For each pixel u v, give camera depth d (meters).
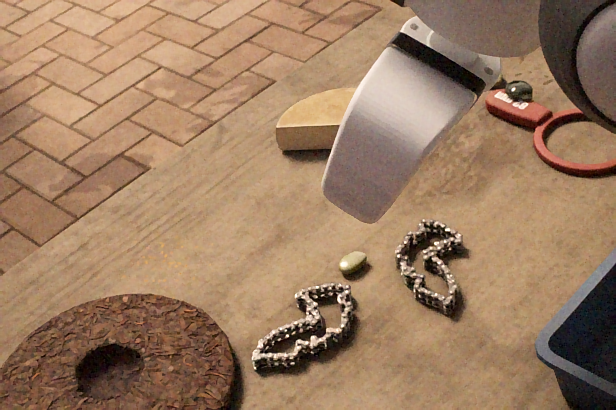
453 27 0.516
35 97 2.752
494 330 0.787
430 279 0.841
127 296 0.855
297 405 0.761
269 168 0.988
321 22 2.823
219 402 0.753
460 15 0.509
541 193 0.901
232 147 1.024
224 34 2.848
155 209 0.966
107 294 0.886
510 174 0.928
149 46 2.863
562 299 0.800
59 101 2.714
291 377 0.783
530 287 0.816
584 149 0.939
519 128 0.978
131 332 0.812
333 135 0.983
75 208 2.341
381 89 0.528
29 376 0.793
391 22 1.166
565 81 0.412
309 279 0.863
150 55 2.823
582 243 0.845
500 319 0.795
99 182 2.404
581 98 0.407
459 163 0.951
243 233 0.921
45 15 3.122
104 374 0.804
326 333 0.795
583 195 0.891
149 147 2.482
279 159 0.997
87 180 2.418
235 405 0.770
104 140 2.535
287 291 0.856
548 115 0.970
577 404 0.711
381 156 0.527
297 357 0.787
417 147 0.518
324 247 0.890
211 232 0.928
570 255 0.836
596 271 0.736
